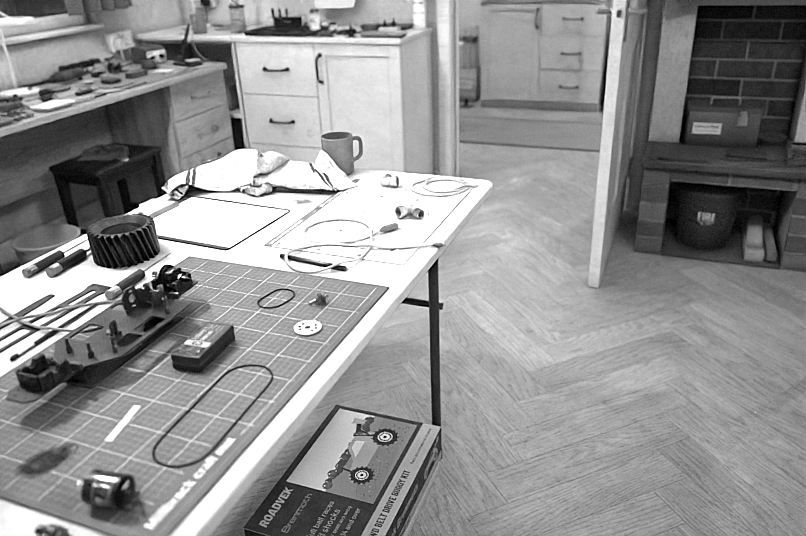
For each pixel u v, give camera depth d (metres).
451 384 2.187
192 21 3.505
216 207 1.571
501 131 4.863
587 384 2.159
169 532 0.712
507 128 4.930
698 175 2.773
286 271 1.257
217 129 3.401
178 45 3.888
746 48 2.949
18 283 1.262
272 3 3.717
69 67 3.188
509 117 5.238
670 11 2.811
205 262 1.306
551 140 4.610
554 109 5.384
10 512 0.750
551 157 4.292
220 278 1.241
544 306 2.613
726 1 2.723
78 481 0.785
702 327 2.435
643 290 2.696
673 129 2.996
